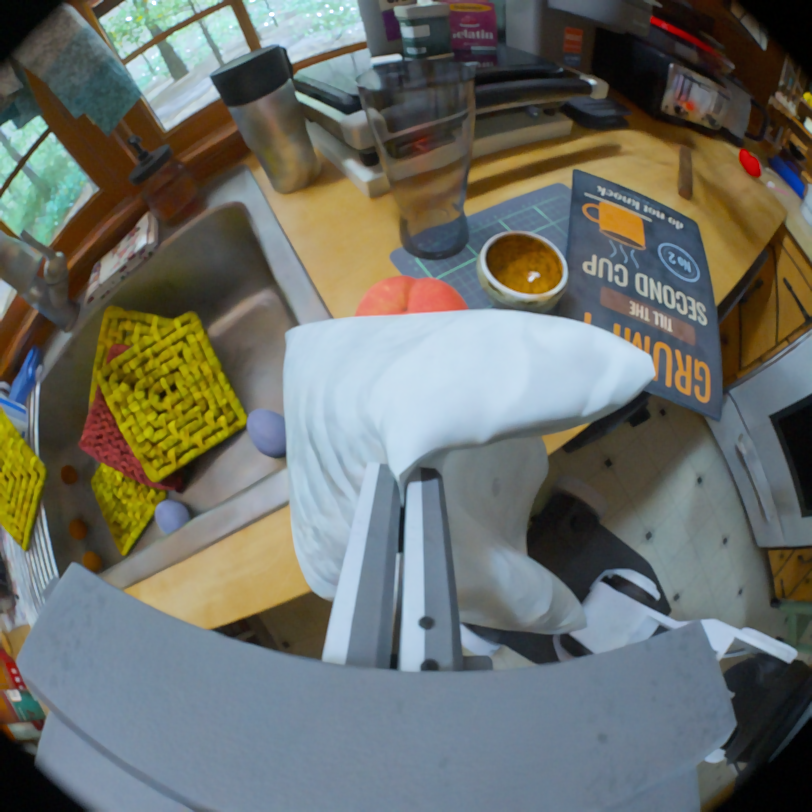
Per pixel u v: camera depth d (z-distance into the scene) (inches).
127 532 17.91
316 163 14.42
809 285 12.87
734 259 10.66
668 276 10.61
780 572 22.65
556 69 10.06
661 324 10.06
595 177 12.74
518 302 9.14
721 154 13.81
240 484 18.78
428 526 2.61
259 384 20.62
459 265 11.92
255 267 21.08
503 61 10.03
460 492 6.15
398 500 3.02
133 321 16.82
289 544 9.79
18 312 14.01
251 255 19.95
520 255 10.52
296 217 14.19
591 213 11.98
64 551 16.71
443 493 3.18
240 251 19.43
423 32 8.82
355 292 12.26
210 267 19.15
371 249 12.84
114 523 18.38
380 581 2.02
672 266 10.73
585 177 12.78
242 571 9.66
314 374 5.85
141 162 11.34
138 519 18.11
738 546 32.31
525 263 10.63
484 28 9.41
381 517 2.67
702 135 14.79
